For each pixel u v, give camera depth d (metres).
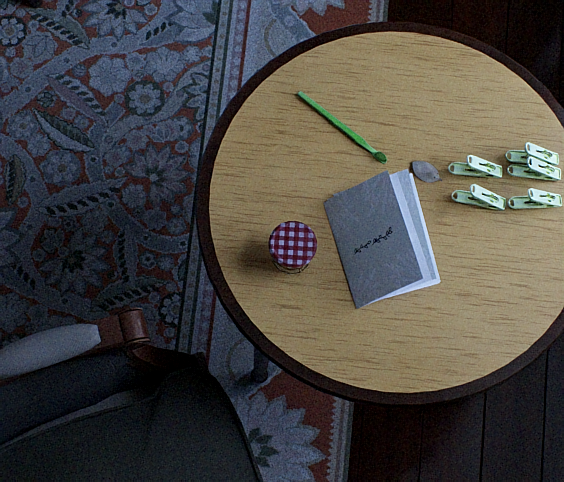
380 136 2.145
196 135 2.770
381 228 2.042
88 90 2.791
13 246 2.696
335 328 2.057
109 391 2.225
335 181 2.122
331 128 2.146
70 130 2.766
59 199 2.725
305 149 2.135
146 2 2.849
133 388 2.287
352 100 2.160
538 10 2.871
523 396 2.641
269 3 2.855
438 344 2.056
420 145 2.144
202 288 2.681
